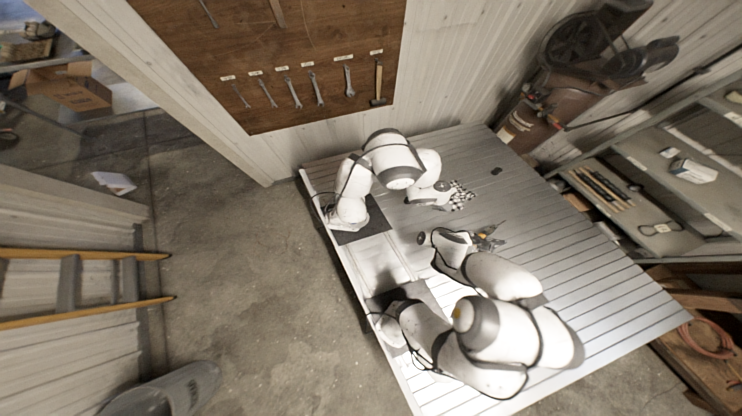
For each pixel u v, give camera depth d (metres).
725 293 1.046
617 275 1.062
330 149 1.866
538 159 2.188
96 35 0.743
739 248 1.303
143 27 0.778
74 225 1.428
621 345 0.925
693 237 1.382
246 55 0.943
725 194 1.106
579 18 1.093
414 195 0.878
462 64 1.454
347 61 1.125
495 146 1.442
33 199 1.280
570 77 1.266
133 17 0.746
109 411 1.053
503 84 1.817
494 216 1.199
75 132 2.168
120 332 1.372
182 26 0.785
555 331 0.357
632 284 1.043
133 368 1.343
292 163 1.873
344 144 1.860
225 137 1.361
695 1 1.056
